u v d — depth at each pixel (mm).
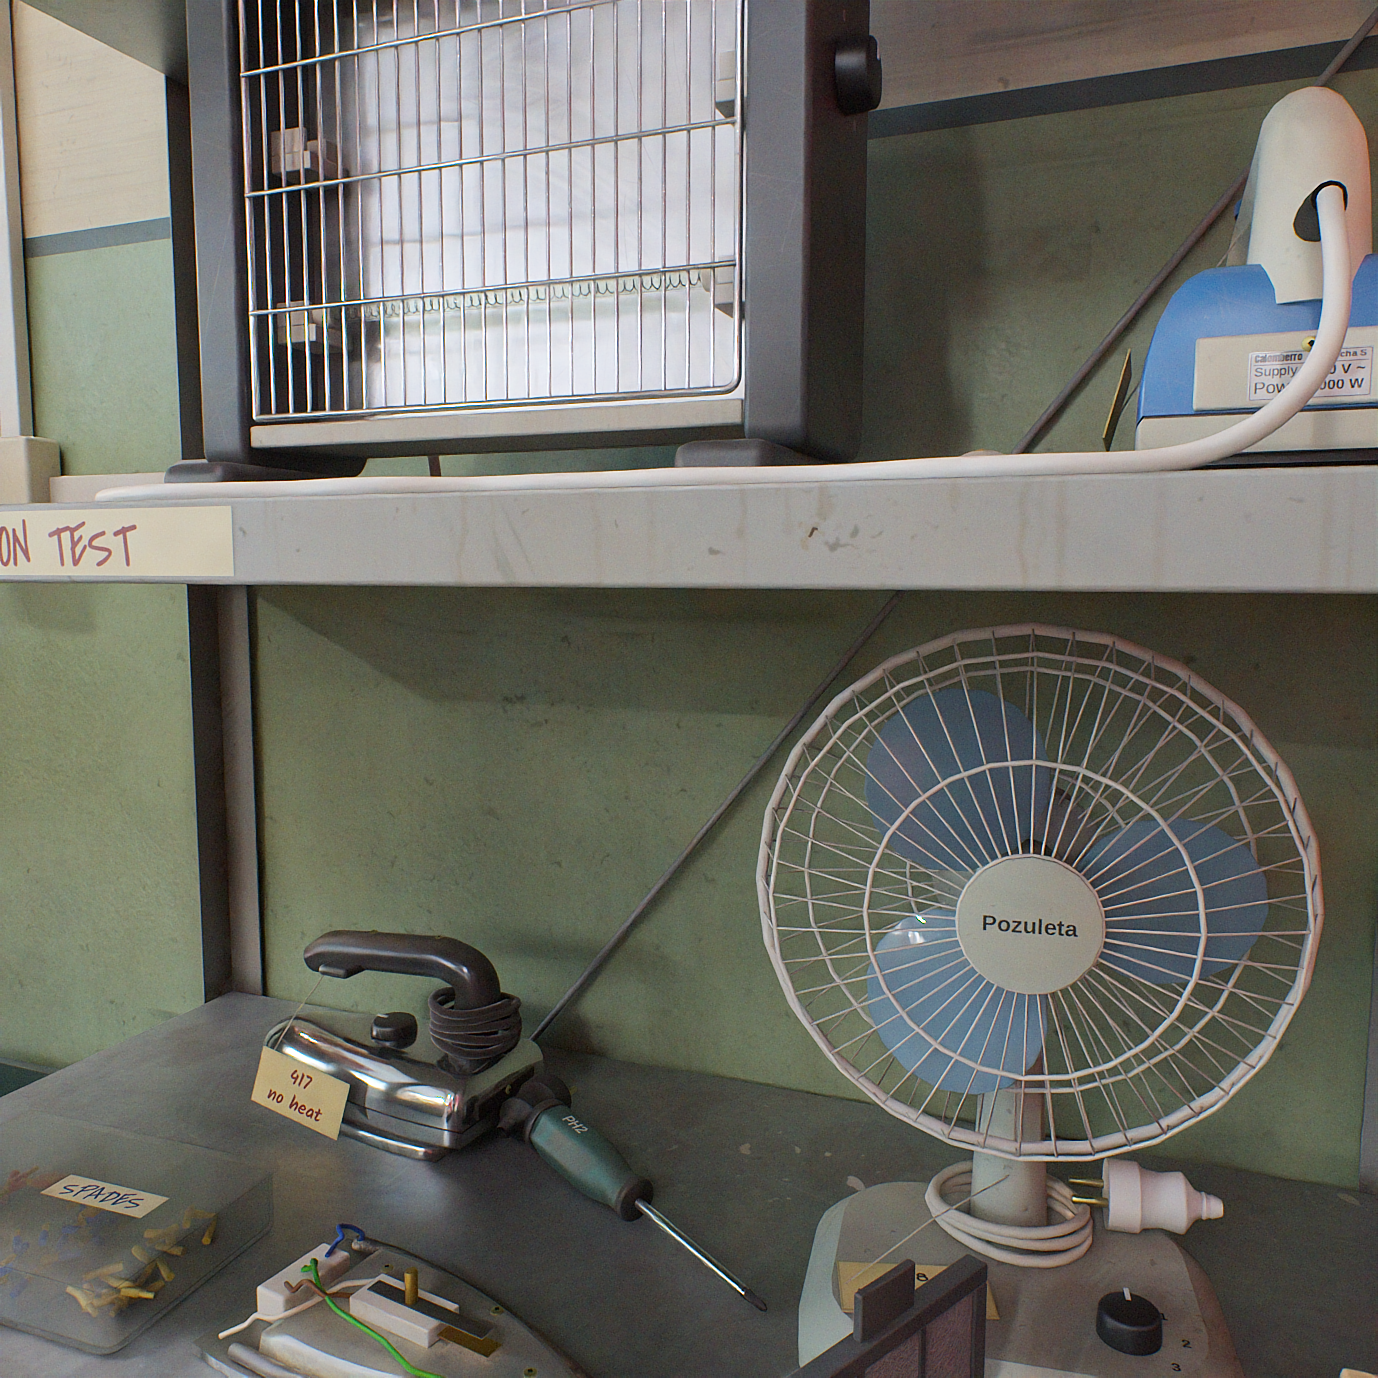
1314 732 683
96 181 999
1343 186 344
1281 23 655
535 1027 911
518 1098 737
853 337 558
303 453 629
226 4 580
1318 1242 636
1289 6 653
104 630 1046
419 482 383
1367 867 680
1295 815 498
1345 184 366
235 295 595
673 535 329
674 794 845
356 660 942
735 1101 804
